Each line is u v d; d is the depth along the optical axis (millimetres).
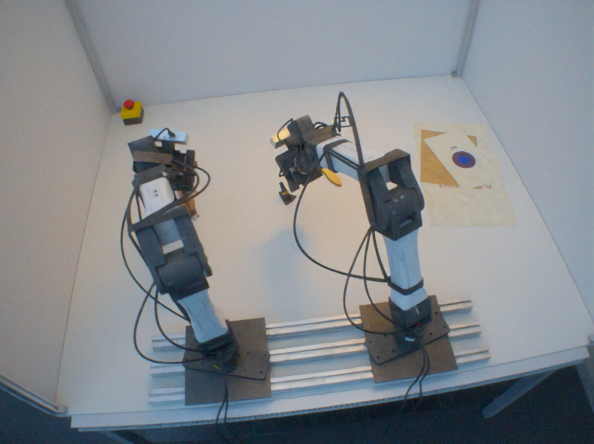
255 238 1252
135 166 944
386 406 1550
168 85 1594
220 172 1416
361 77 1665
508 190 1316
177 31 1427
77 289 1174
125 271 1204
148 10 1352
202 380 974
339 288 1143
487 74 1463
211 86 1623
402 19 1481
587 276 1051
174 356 1049
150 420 957
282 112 1584
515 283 1121
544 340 1019
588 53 933
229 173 1412
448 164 1387
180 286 702
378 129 1506
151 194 772
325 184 1363
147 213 710
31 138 1031
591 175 997
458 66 1645
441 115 1540
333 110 1578
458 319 1071
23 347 892
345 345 1019
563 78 1050
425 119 1530
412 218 810
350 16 1456
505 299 1095
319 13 1436
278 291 1147
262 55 1544
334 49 1555
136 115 1559
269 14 1420
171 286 691
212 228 1281
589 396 1707
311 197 1334
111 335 1087
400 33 1526
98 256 1239
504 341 1027
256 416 988
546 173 1196
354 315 1062
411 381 988
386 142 1465
